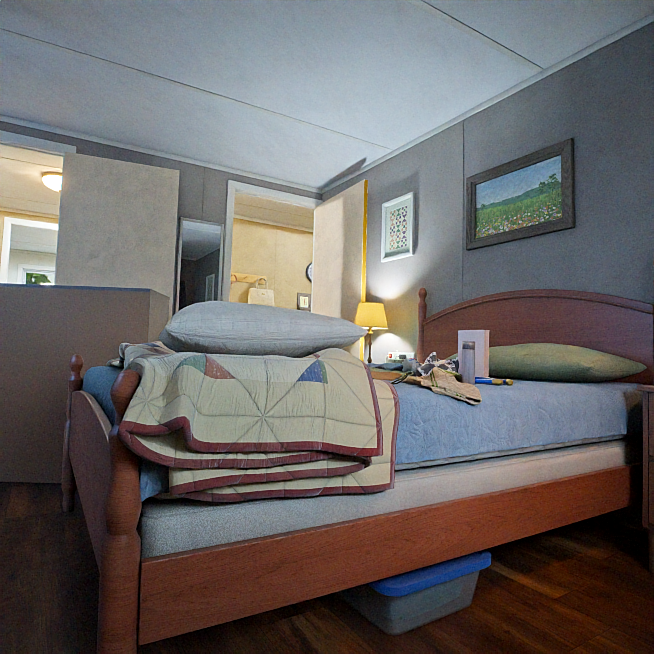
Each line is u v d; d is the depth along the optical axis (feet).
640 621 4.043
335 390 3.195
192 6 6.689
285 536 3.068
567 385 5.165
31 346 7.738
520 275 8.137
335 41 7.388
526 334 7.737
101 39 7.457
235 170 12.762
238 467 2.826
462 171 9.408
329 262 13.069
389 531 3.511
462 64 7.866
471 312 8.762
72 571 4.678
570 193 7.337
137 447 2.442
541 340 7.496
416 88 8.641
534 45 7.298
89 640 3.575
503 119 8.619
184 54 7.816
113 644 2.476
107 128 10.573
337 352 3.507
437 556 3.755
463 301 9.214
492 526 4.106
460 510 3.906
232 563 2.871
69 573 4.633
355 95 8.950
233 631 3.778
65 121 10.270
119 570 2.505
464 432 4.039
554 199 7.635
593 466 5.132
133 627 2.552
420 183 10.475
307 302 18.465
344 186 13.168
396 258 10.951
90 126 10.489
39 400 7.698
